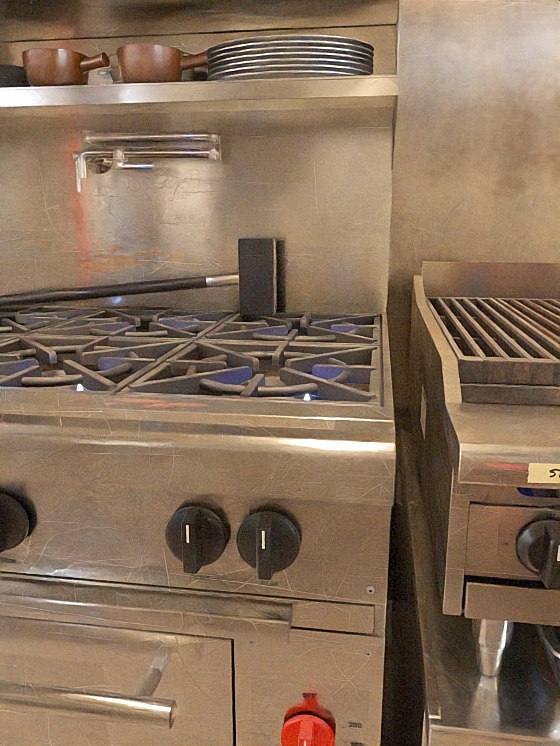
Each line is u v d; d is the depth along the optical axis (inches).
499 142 54.20
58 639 28.42
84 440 22.87
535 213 55.08
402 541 46.99
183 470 22.52
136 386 28.46
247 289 48.74
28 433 23.23
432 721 23.86
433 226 56.62
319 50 39.64
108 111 49.67
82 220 53.37
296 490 22.04
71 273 54.62
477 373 28.34
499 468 20.75
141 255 53.29
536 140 53.73
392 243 57.51
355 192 49.47
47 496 26.76
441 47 53.18
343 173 49.27
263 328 43.40
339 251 50.71
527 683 26.09
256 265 48.22
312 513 25.07
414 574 33.91
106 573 27.20
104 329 45.20
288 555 24.96
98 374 30.51
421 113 54.60
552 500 22.78
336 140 48.79
